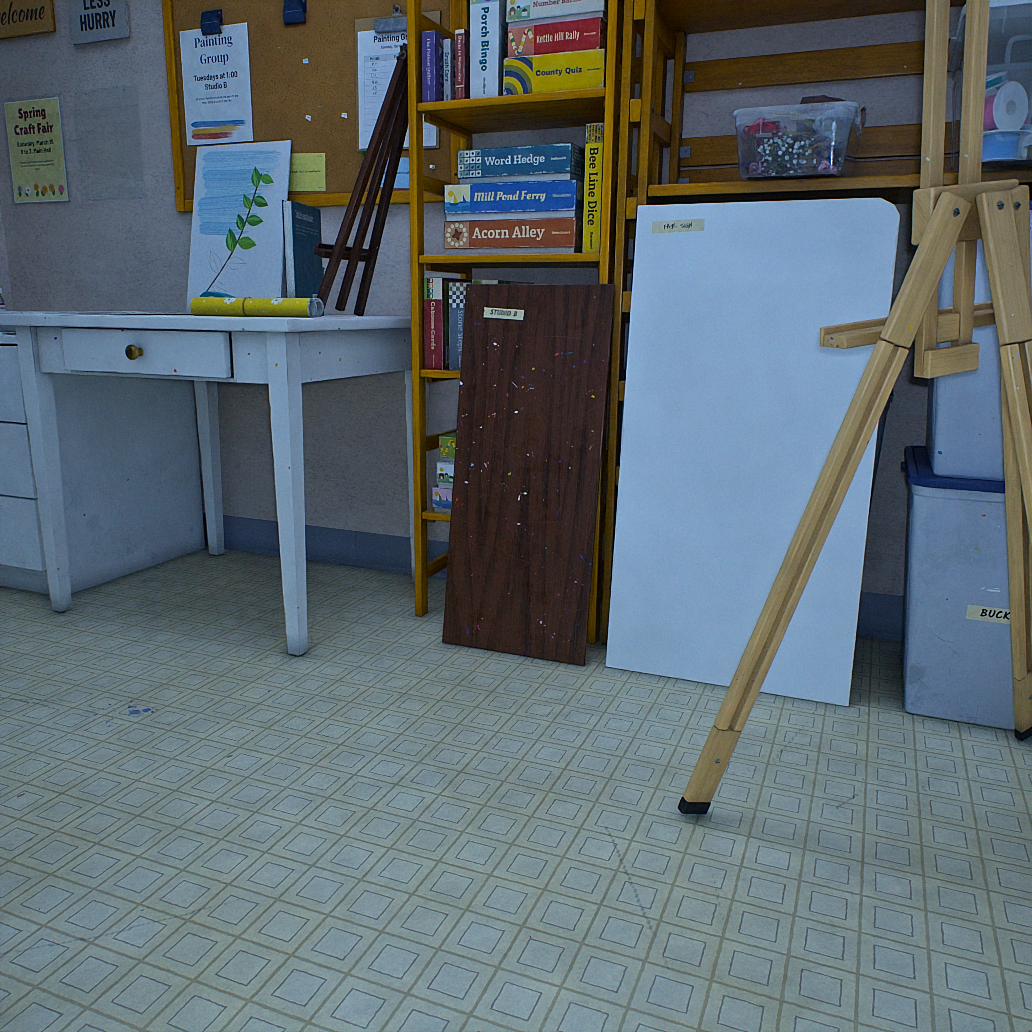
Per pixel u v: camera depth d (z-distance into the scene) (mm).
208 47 2299
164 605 2134
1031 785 1363
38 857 1160
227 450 2566
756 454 1644
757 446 1642
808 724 1556
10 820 1242
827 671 1633
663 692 1679
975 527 1471
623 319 1765
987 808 1298
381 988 944
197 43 2309
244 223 2317
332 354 1842
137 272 2558
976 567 1488
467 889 1106
